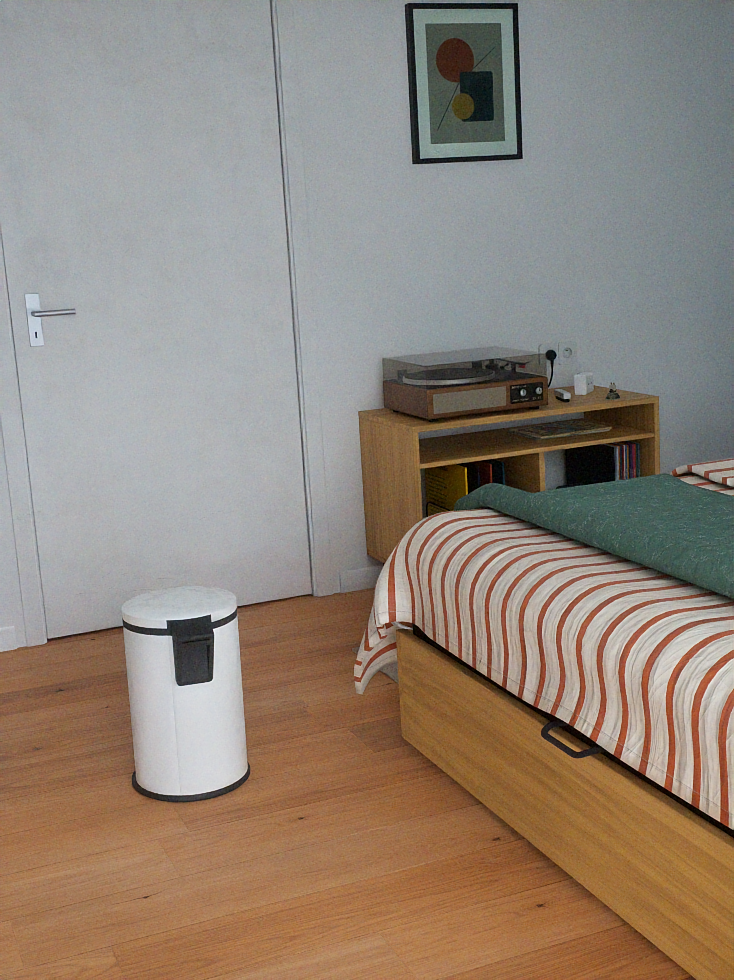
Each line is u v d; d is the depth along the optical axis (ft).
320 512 14.726
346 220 14.326
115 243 13.463
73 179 13.204
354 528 14.961
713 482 10.574
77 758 10.730
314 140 14.045
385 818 9.328
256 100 13.778
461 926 7.871
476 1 14.490
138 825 9.457
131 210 13.471
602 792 7.678
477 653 8.904
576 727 7.672
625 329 15.902
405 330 14.804
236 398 14.219
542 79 14.945
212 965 7.621
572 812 8.046
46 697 12.188
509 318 15.279
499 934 7.761
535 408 14.073
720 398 16.598
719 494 10.015
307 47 13.854
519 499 9.564
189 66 13.460
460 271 14.944
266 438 14.424
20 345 13.269
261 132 13.853
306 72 13.893
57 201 13.180
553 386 15.651
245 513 14.472
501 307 15.217
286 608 14.523
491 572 8.751
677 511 9.562
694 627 7.060
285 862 8.779
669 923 7.200
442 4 14.239
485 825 9.133
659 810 7.139
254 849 8.987
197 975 7.530
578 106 15.173
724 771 6.477
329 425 14.640
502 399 13.823
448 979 7.341
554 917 7.911
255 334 14.184
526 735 8.478
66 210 13.227
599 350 15.811
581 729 7.629
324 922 8.007
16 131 12.928
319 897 8.303
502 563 8.744
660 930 7.295
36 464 13.521
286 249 14.162
